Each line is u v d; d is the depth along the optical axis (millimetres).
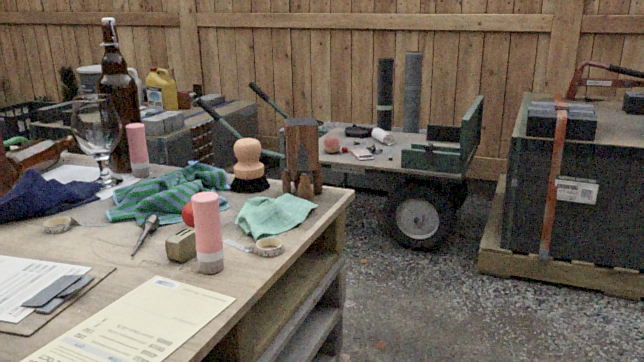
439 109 3231
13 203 932
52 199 979
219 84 3756
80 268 775
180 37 3751
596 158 1971
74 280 729
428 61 3165
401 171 2302
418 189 2368
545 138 2022
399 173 2341
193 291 720
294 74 3517
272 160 3805
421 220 2412
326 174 3223
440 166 2238
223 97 3548
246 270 776
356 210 2934
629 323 1934
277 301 925
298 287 967
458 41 3066
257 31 3516
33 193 955
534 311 2000
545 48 2908
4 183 1017
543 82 2966
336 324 1142
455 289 2160
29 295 708
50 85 4360
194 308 681
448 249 2499
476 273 2287
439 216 2377
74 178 1166
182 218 898
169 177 1130
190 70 3787
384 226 2728
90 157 1314
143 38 3873
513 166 2093
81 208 1006
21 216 948
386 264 2361
